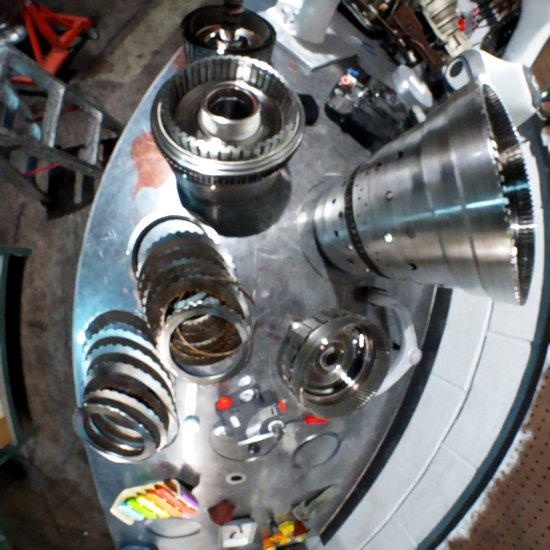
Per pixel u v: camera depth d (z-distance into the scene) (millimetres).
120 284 314
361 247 292
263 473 444
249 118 213
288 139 242
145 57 842
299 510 496
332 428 506
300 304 438
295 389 240
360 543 412
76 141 785
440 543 221
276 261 414
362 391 289
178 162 202
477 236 114
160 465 344
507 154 161
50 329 822
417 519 317
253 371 414
